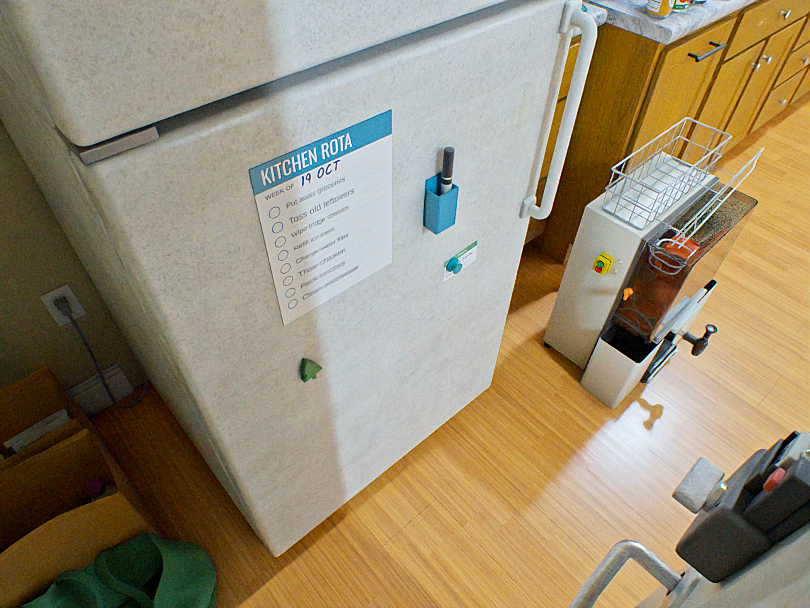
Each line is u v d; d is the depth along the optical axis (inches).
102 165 19.92
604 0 60.79
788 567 11.14
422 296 41.23
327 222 29.51
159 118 20.29
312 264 30.65
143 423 64.89
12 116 31.89
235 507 58.41
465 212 38.50
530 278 82.29
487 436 64.60
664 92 64.00
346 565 54.71
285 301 30.91
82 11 16.65
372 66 25.68
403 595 52.95
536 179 42.78
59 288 53.67
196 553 50.84
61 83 17.39
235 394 32.74
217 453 39.86
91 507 44.59
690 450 63.77
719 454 63.48
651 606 22.80
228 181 23.83
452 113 31.37
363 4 23.26
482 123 33.85
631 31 58.90
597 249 58.45
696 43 61.60
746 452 63.69
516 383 69.66
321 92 24.45
